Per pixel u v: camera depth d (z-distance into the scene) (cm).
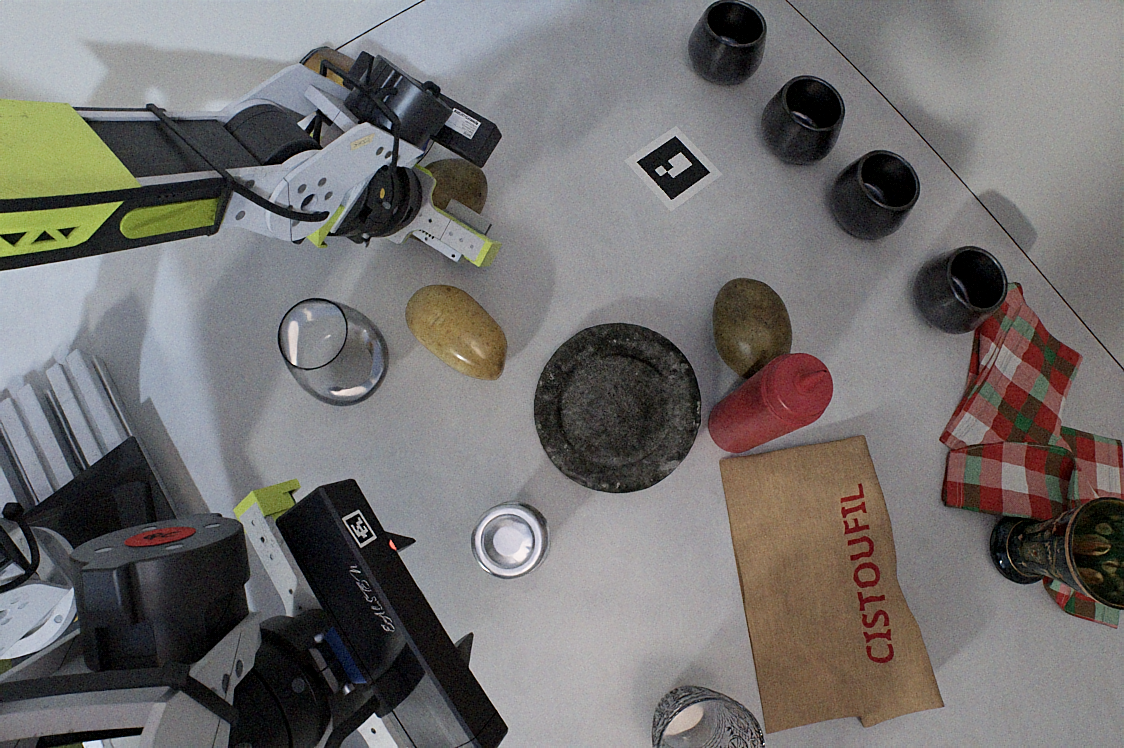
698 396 57.5
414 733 22.4
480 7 70.0
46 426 52.6
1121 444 59.0
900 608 50.7
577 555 55.5
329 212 36.2
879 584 51.7
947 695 52.8
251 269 61.2
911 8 58.5
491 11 69.8
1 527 38.1
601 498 56.7
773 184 65.1
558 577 54.9
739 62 63.3
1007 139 58.2
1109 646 54.2
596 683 52.7
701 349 60.4
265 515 29.8
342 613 23.2
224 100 63.5
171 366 58.5
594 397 58.2
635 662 53.3
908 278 63.0
